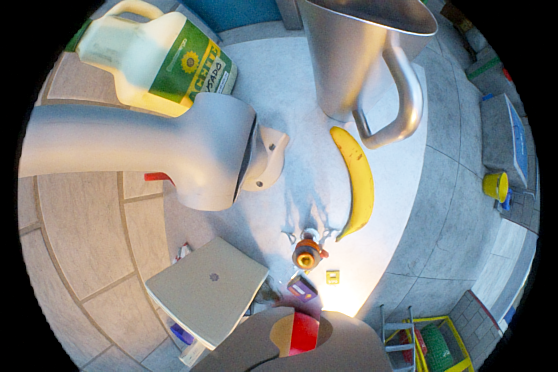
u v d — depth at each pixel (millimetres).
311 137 207
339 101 131
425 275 908
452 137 654
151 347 240
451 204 756
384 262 208
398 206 188
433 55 480
